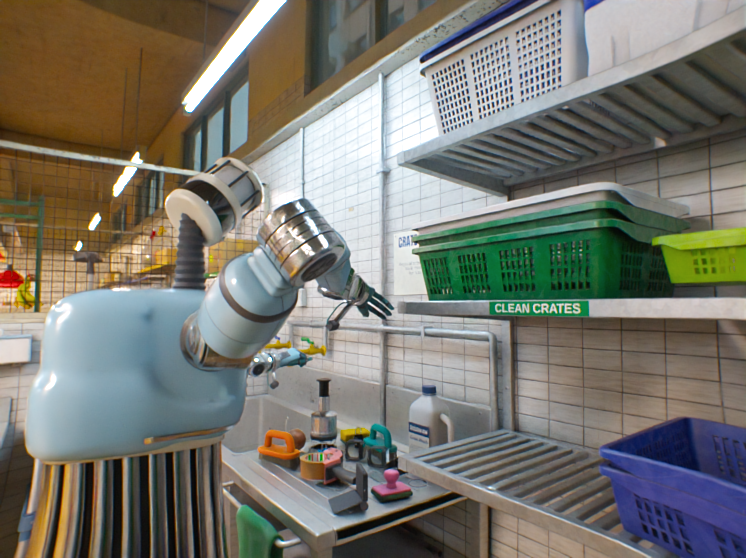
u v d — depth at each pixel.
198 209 0.935
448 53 1.063
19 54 3.711
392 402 1.739
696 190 0.969
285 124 2.448
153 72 3.935
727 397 0.917
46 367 0.740
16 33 3.458
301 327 2.387
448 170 1.210
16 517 1.971
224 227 0.985
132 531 0.786
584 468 1.014
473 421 1.422
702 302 0.605
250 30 1.593
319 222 0.599
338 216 2.132
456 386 1.512
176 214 0.981
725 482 0.600
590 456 1.102
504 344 1.345
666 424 0.870
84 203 8.657
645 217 0.796
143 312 0.797
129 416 0.765
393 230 1.802
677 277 0.712
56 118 4.872
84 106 4.580
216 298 0.648
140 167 2.352
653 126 0.923
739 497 0.588
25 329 1.996
